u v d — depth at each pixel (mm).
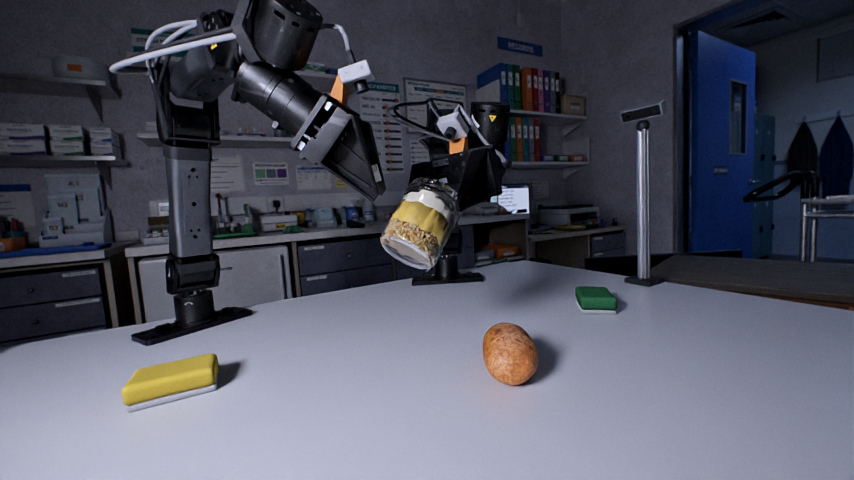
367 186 429
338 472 298
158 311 1450
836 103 4000
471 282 959
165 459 326
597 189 3091
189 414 398
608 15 2857
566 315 654
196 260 676
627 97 2787
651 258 2205
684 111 2527
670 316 617
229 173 2070
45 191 1711
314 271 1726
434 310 731
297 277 1708
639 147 823
